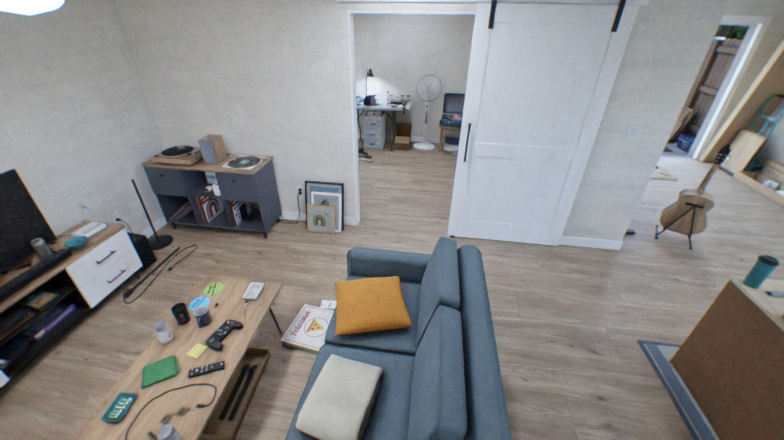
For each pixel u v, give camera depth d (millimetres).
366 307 1879
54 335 2212
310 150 3296
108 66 2862
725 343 1807
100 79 2804
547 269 3052
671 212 3350
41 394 1995
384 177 4757
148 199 3420
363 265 2279
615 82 2573
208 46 2923
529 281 2913
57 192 2549
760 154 4904
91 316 2531
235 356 1748
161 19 2864
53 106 2465
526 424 1883
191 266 3055
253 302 2080
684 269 3055
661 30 2355
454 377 1223
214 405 1527
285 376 2131
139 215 3327
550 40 2457
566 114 2705
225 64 2983
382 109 5287
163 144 3530
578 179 2960
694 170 5080
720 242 3430
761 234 3562
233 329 1899
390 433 1410
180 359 1728
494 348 1402
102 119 2856
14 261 2122
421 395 1318
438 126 5910
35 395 1988
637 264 3117
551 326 2488
